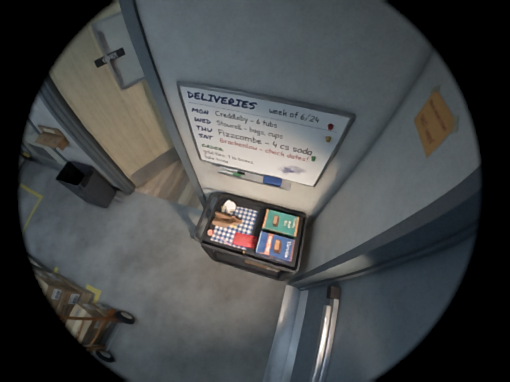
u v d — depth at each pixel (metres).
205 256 2.163
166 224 2.343
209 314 1.874
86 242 2.199
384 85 0.633
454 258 0.428
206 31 0.649
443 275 0.449
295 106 0.802
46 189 2.559
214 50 0.704
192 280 2.035
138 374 1.550
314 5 0.502
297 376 1.237
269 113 0.868
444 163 0.404
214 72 0.785
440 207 0.390
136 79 1.743
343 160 0.997
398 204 0.560
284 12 0.542
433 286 0.472
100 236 2.244
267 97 0.802
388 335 0.579
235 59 0.715
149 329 1.780
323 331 0.981
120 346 1.675
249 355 1.696
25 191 2.532
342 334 0.889
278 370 1.626
